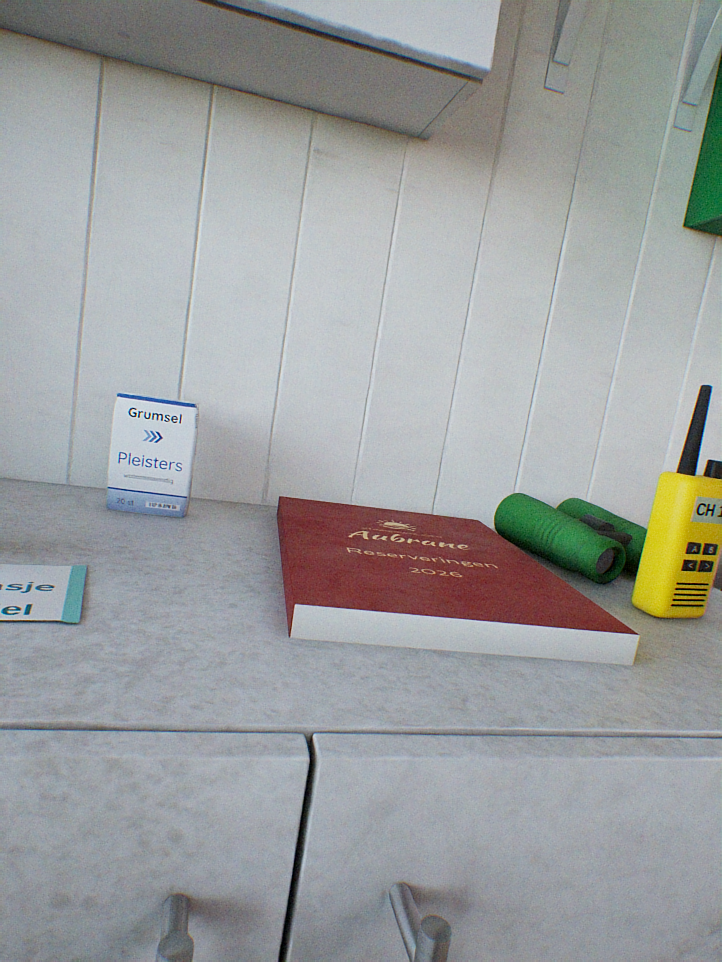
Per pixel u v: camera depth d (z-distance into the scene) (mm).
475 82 516
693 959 322
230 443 664
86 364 619
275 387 664
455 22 485
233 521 592
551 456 752
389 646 364
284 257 641
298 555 445
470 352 705
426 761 263
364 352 678
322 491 697
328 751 256
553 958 300
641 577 509
